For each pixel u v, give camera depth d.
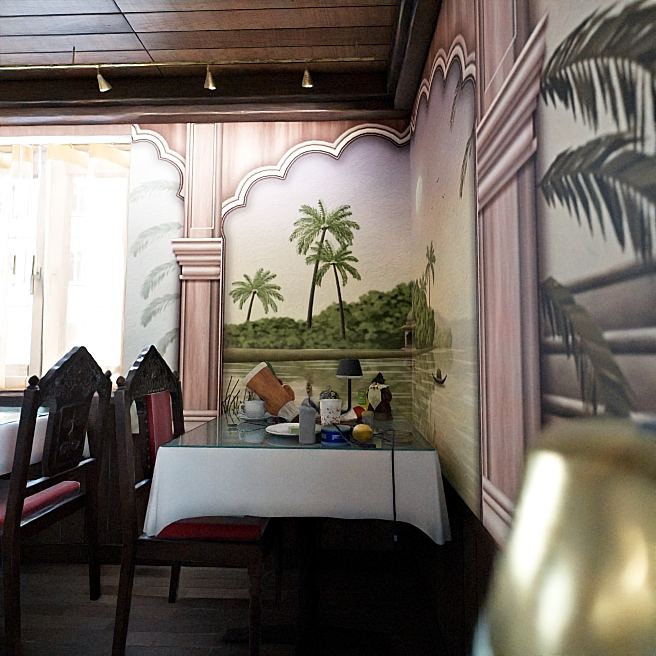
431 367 1.509
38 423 1.613
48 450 1.421
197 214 2.040
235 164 2.049
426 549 1.586
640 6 0.441
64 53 1.818
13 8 1.579
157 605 1.632
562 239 0.599
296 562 1.909
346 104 1.955
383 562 1.894
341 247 2.002
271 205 2.029
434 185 1.465
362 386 1.955
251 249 2.018
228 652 1.378
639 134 0.442
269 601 1.662
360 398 1.717
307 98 1.941
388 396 1.562
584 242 0.544
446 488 1.259
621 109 0.471
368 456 1.092
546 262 0.647
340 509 1.078
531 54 0.701
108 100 1.967
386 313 1.972
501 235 0.834
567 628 0.098
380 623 1.530
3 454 1.445
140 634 1.464
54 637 1.446
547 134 0.644
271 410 1.454
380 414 1.560
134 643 1.418
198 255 2.027
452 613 1.201
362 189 2.016
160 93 1.953
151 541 1.272
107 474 1.974
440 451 1.363
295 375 1.970
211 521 1.300
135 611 1.593
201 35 1.709
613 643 0.090
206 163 2.055
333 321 1.980
